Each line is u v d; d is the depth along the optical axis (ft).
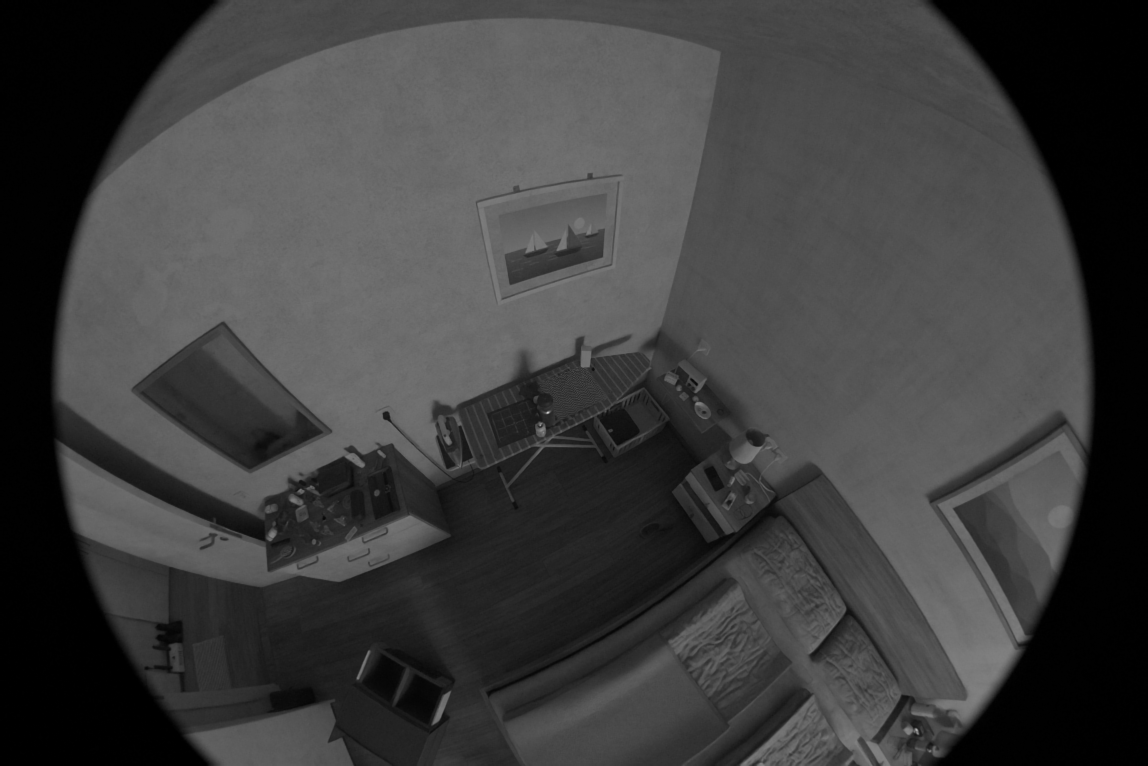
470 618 5.391
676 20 1.582
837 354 3.300
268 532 3.696
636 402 8.673
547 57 2.117
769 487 5.310
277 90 1.210
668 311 6.428
